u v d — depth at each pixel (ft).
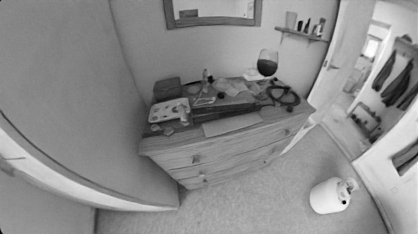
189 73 2.122
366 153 2.033
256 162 2.358
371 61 4.209
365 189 1.699
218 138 1.208
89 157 0.642
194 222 2.321
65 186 0.505
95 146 0.750
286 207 2.364
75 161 0.483
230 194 2.900
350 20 1.059
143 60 1.693
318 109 3.368
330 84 2.513
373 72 2.589
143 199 1.248
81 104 0.647
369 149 1.926
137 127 1.727
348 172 2.505
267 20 1.649
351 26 1.168
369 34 3.383
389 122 1.968
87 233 1.215
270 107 1.540
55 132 0.358
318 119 4.089
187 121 1.364
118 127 1.201
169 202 2.083
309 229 1.680
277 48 2.112
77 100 0.601
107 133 0.970
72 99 0.544
